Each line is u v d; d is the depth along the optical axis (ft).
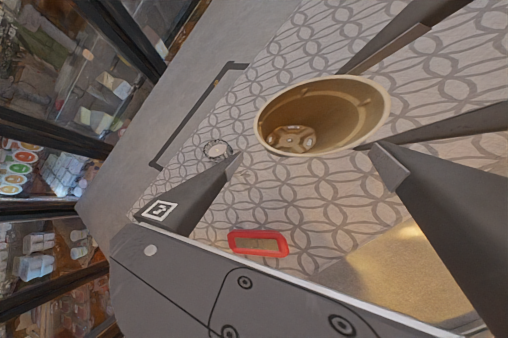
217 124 1.652
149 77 2.438
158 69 2.430
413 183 0.222
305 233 1.132
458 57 0.891
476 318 0.748
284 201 1.230
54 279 3.000
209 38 1.894
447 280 0.804
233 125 1.555
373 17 1.114
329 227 1.069
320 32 1.275
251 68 1.544
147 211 0.315
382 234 0.940
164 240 0.218
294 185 1.211
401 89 0.989
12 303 2.463
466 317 0.762
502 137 0.782
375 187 0.984
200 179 0.391
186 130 1.866
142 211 0.322
